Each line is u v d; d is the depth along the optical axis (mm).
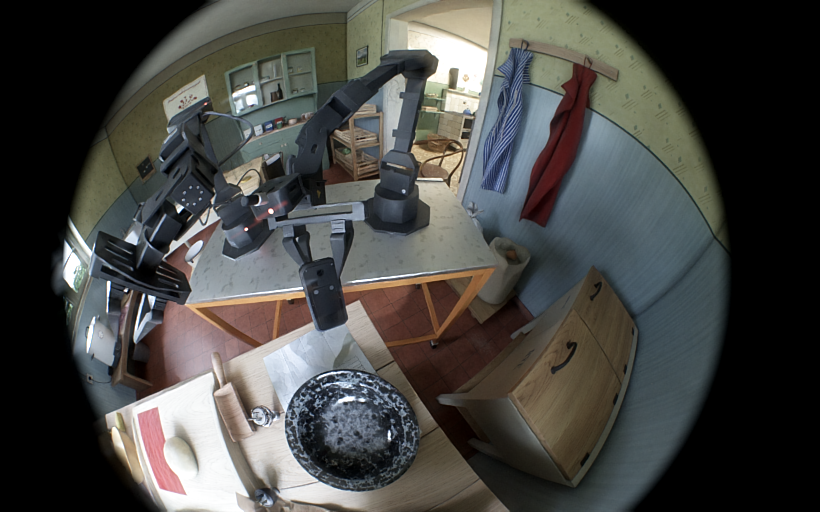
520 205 971
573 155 494
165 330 907
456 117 2767
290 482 173
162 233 82
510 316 1268
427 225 523
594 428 199
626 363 282
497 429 406
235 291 372
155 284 82
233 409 237
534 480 252
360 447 244
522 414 286
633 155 238
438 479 206
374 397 289
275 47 838
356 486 169
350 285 417
